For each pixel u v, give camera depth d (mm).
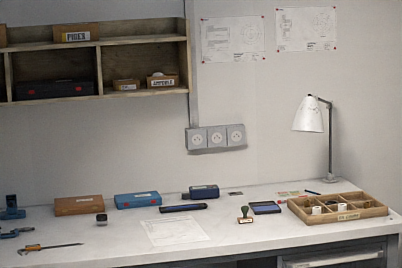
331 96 3237
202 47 3073
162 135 3118
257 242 2531
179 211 2897
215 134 3105
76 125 3035
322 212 2788
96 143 3068
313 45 3169
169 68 3055
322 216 2661
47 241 2606
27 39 2913
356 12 3181
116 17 2978
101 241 2591
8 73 2723
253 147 3212
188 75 2861
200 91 3113
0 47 2723
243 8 3076
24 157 3018
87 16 2953
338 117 3265
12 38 2900
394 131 3337
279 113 3204
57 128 3022
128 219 2827
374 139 3324
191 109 3100
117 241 2586
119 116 3064
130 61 3017
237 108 3161
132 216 2862
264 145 3220
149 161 3130
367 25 3204
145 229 2701
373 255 2642
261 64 3142
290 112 3213
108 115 3054
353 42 3207
